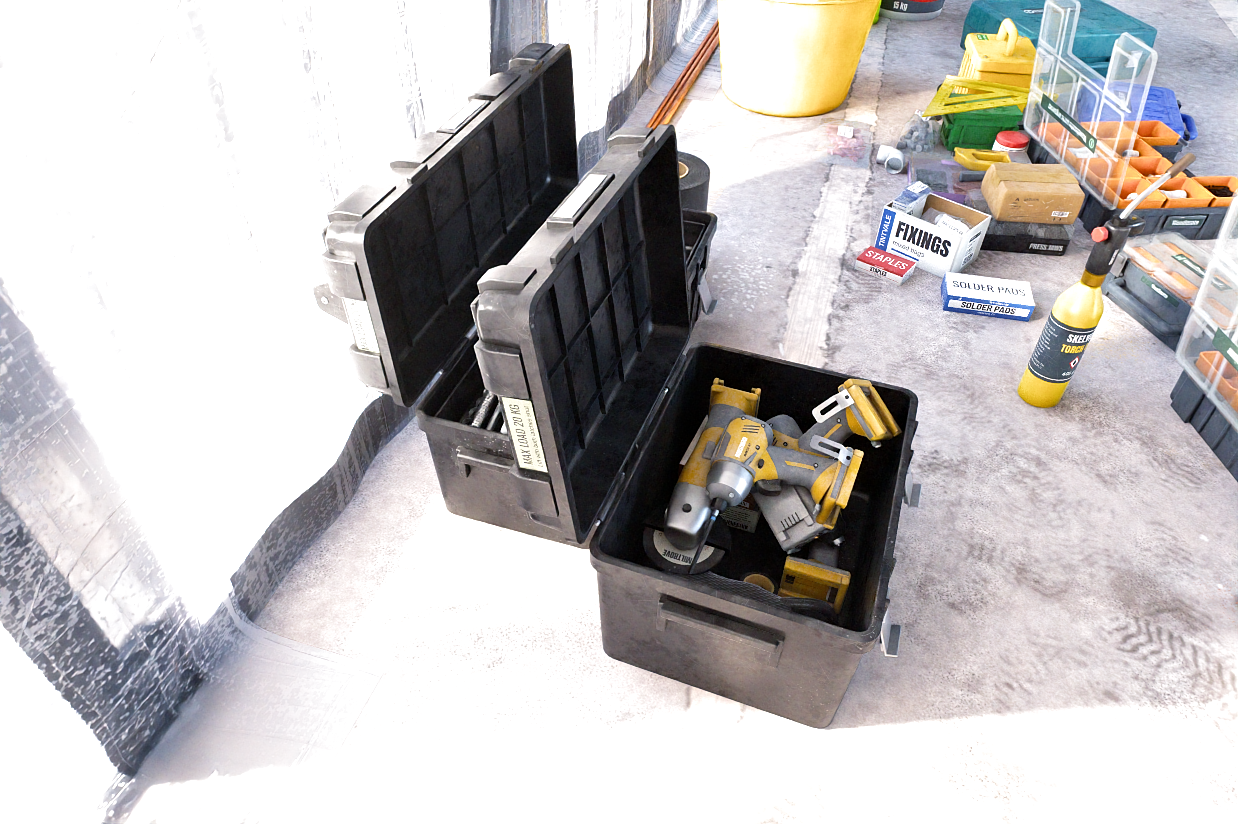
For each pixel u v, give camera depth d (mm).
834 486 1060
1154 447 1446
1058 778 1016
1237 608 1202
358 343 1111
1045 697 1095
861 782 1009
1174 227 1925
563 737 1046
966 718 1071
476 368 1295
